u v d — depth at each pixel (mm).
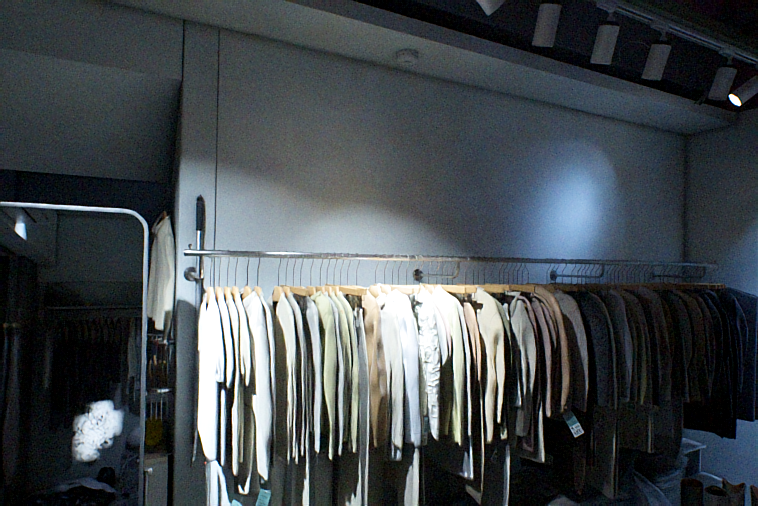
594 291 2553
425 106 2567
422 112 2559
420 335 1958
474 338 1998
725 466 3360
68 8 1825
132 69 1924
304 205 2254
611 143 3258
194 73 2032
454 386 1936
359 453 1740
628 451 3163
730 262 3358
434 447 2202
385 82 2456
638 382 2447
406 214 2510
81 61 1844
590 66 2986
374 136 2425
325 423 1815
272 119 2185
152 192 5553
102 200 5321
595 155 3184
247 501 2126
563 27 2727
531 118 2921
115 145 2246
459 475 2029
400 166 2495
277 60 2197
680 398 2645
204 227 2048
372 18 2032
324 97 2302
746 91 2634
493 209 2780
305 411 1665
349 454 1815
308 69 2266
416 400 1807
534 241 2928
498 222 2797
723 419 2842
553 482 2687
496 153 2792
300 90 2247
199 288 2010
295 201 2234
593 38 2843
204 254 1697
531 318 2166
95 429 1495
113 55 1894
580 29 2792
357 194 2380
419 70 2505
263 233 2164
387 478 2090
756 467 3193
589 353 2359
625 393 2386
